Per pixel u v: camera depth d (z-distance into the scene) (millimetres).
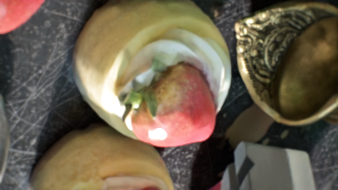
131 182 423
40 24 404
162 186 438
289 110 479
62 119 439
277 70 484
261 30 456
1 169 419
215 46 407
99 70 397
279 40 469
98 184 418
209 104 401
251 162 167
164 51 389
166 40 387
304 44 484
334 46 476
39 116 431
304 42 483
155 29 391
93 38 405
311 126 530
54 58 417
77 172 425
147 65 388
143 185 426
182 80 386
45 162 439
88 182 418
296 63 487
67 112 438
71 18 410
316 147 543
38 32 406
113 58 392
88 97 415
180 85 385
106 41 397
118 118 407
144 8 400
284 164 169
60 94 430
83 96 426
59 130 442
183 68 392
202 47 397
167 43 387
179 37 390
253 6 458
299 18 464
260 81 472
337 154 556
